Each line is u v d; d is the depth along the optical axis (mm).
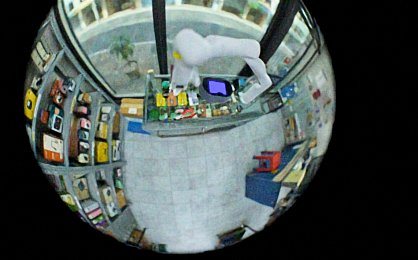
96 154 685
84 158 467
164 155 1344
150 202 885
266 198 388
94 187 380
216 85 752
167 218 704
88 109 733
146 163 1252
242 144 1442
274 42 540
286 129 1420
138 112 1015
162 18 543
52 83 338
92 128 691
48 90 281
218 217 667
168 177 1168
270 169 778
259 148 1374
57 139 226
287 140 1295
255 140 1465
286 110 1603
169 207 861
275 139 1430
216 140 1489
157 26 599
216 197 961
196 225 584
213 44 214
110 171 760
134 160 1251
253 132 1548
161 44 759
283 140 1384
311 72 586
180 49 220
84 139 616
